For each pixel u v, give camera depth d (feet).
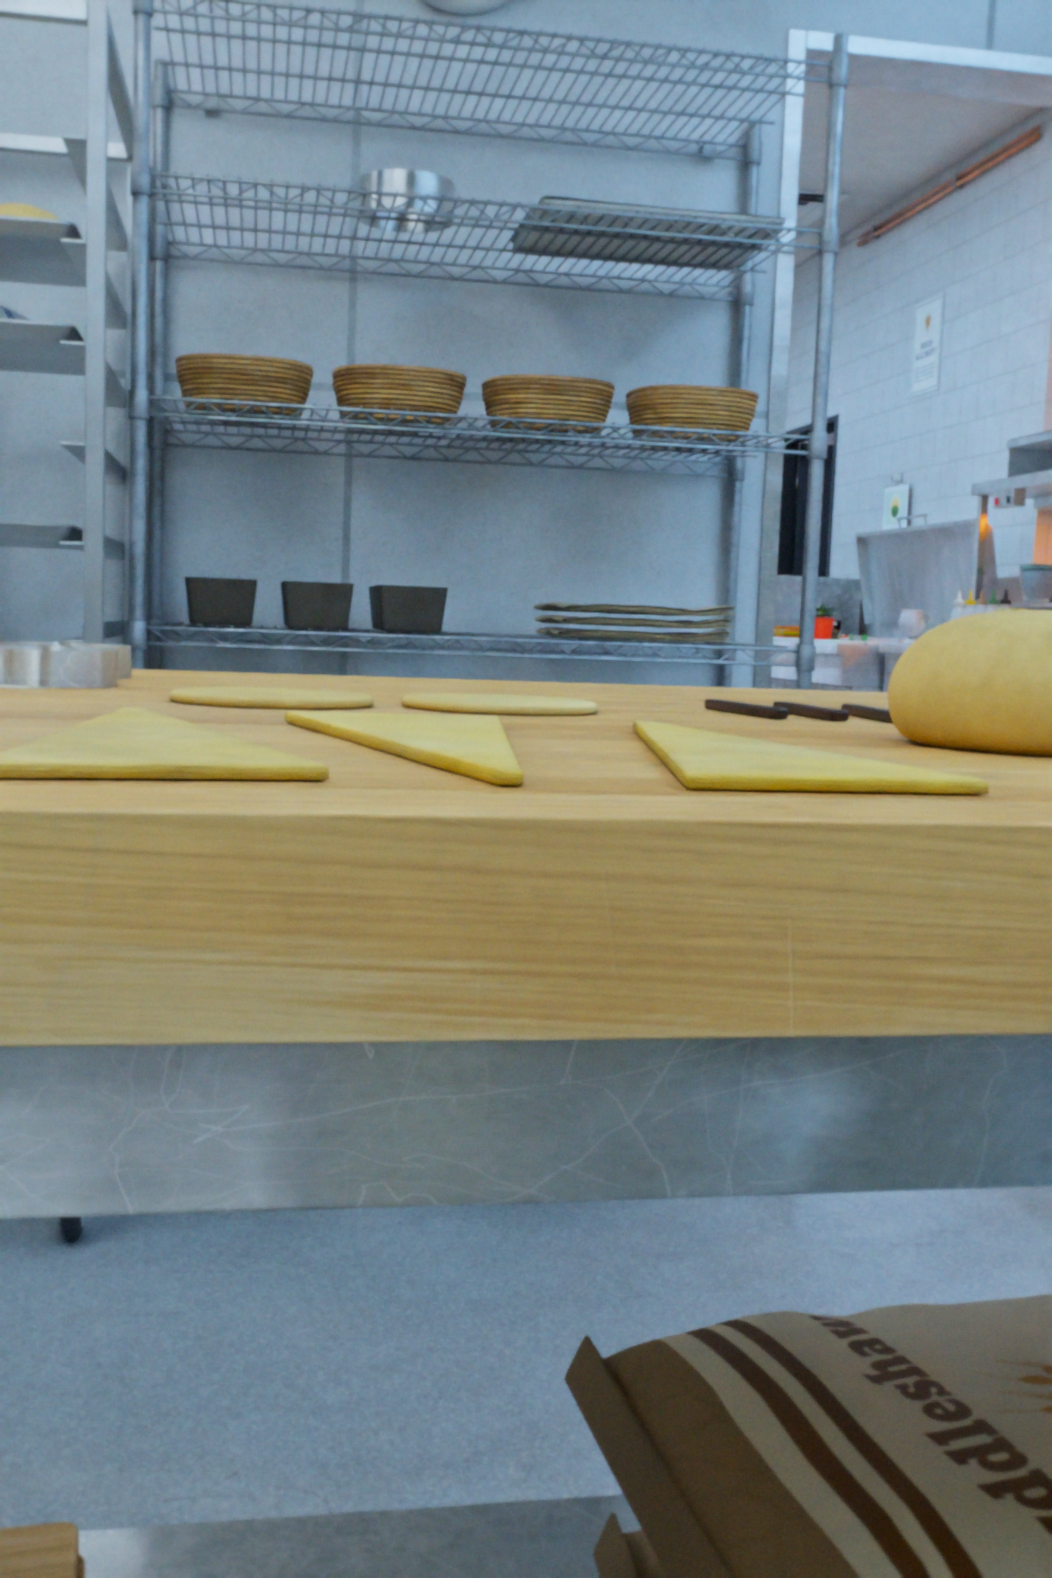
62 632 9.123
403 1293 7.010
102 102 6.715
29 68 8.743
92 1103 1.299
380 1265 7.303
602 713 2.558
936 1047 1.431
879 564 22.971
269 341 9.143
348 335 9.219
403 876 1.165
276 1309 6.802
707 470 9.699
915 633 18.929
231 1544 3.629
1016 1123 1.454
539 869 1.183
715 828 1.204
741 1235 7.828
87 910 1.126
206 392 8.110
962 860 1.244
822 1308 7.019
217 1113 1.319
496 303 9.352
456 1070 1.352
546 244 8.725
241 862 1.142
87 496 6.889
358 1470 5.547
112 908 1.129
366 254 9.185
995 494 18.469
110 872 1.126
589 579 9.645
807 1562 2.418
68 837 1.118
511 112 9.239
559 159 9.321
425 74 9.127
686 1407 2.918
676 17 9.347
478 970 1.183
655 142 9.410
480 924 1.179
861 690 19.400
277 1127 1.329
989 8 9.682
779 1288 7.215
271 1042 1.162
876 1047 1.420
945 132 20.474
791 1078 1.409
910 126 20.286
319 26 7.563
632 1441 2.869
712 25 9.391
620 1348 6.557
